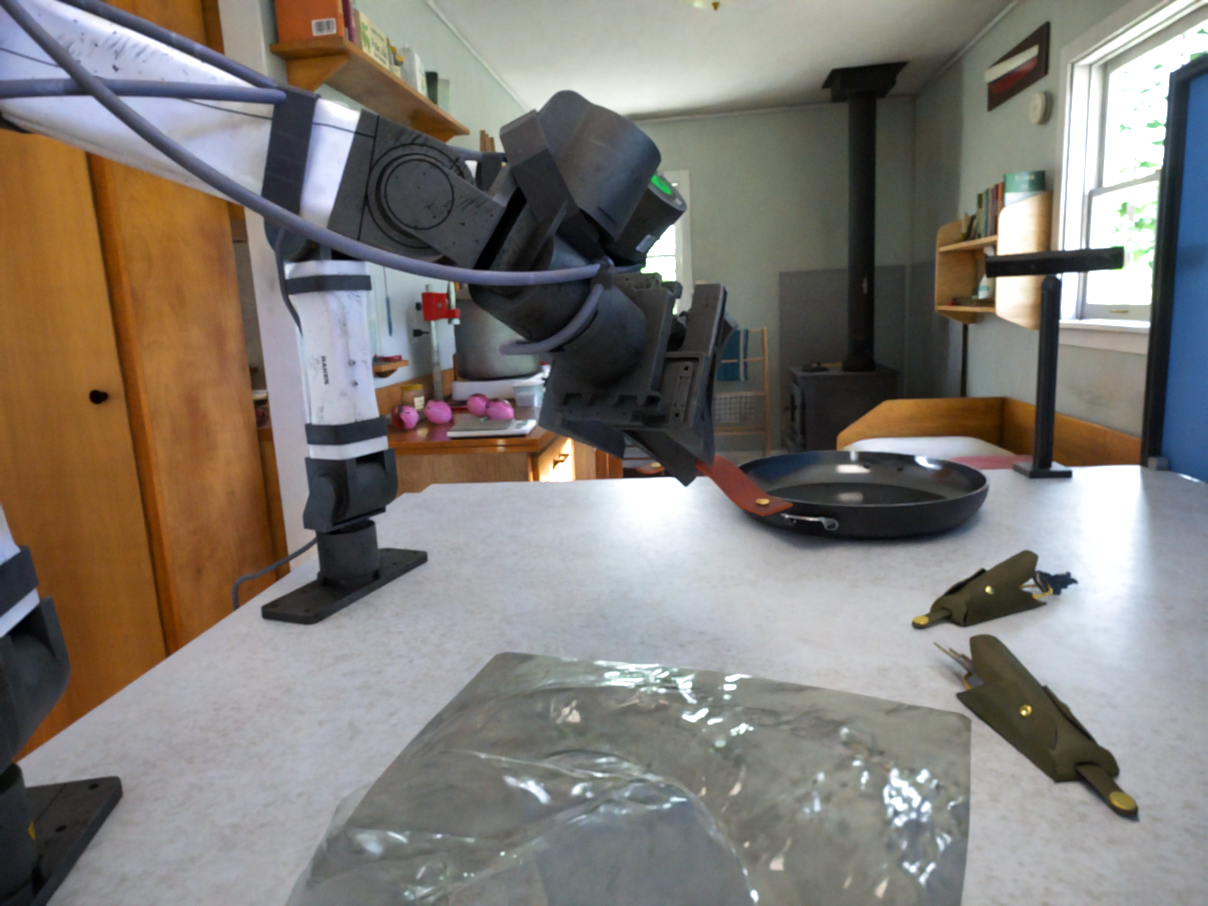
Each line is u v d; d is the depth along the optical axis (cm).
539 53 369.6
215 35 186.5
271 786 48.6
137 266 159.9
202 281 180.7
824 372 448.8
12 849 37.9
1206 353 105.1
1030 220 307.3
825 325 518.4
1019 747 47.7
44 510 166.7
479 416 233.7
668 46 369.8
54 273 156.2
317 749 52.5
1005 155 350.0
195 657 68.9
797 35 364.3
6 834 37.6
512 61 379.3
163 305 167.3
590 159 39.6
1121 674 56.5
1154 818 41.4
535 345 42.6
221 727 56.1
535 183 38.7
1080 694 54.1
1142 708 51.9
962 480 102.2
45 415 162.4
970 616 65.9
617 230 41.5
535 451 194.1
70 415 161.6
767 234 515.7
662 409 46.2
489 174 60.5
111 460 162.1
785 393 530.2
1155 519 91.8
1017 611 67.8
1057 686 55.4
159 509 164.3
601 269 40.8
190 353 175.7
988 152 370.2
